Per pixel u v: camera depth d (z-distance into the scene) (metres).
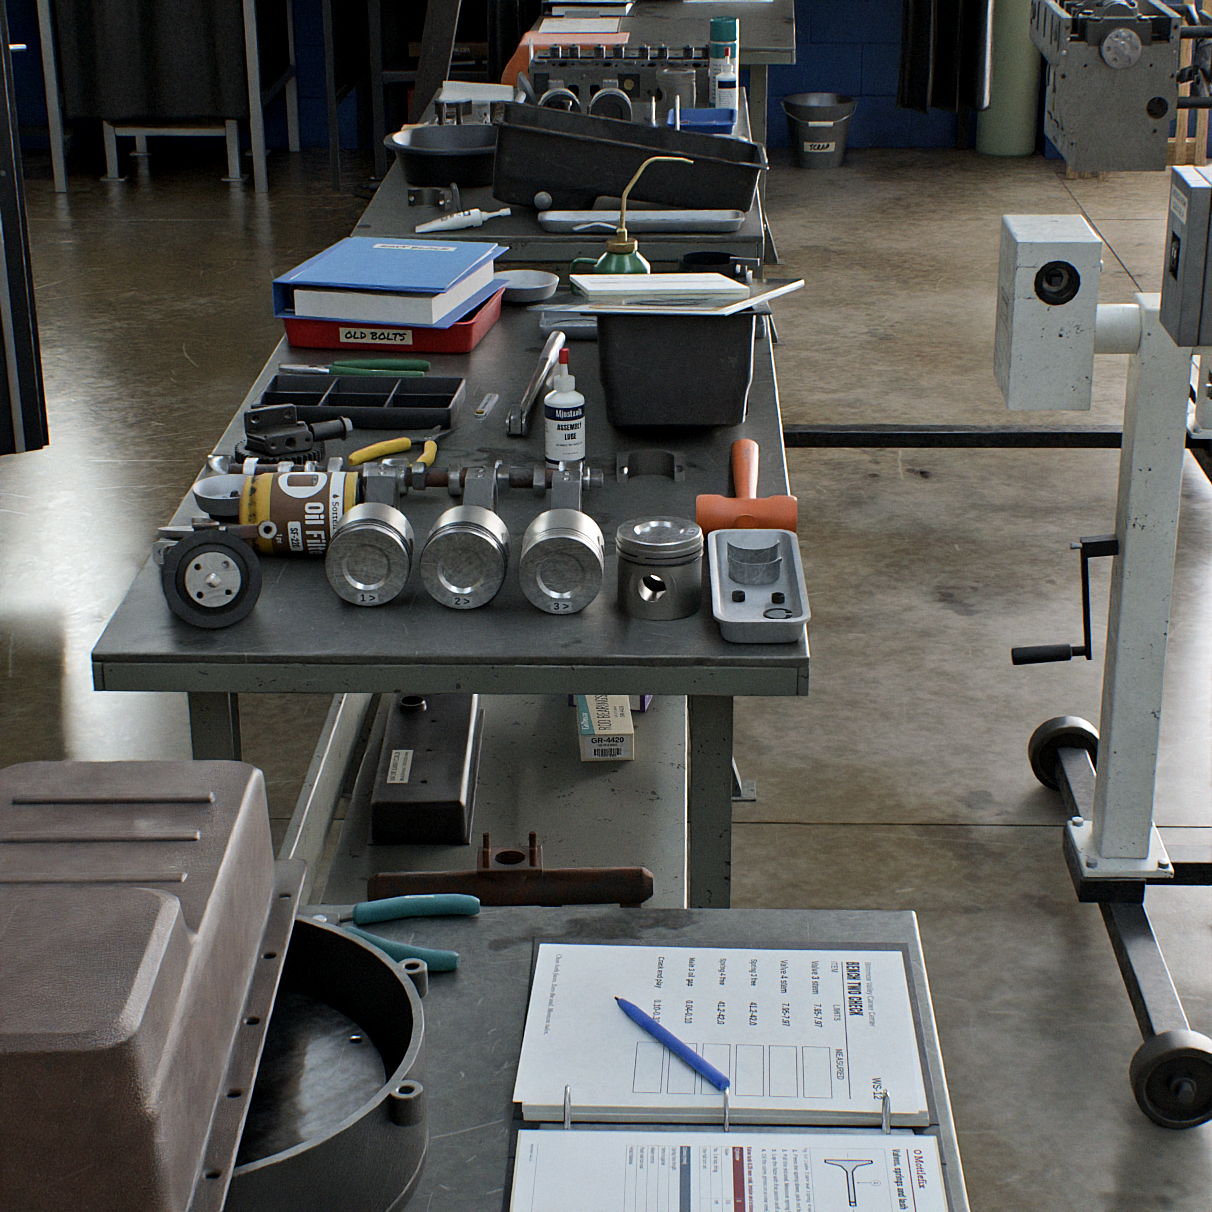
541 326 3.528
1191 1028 3.297
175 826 1.620
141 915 1.406
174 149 9.450
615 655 2.402
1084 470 5.587
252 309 7.067
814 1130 1.604
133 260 7.667
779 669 2.400
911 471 5.591
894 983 1.768
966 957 3.482
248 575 2.476
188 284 7.361
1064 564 5.003
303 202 8.489
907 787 4.012
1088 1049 3.249
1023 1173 2.983
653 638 2.442
